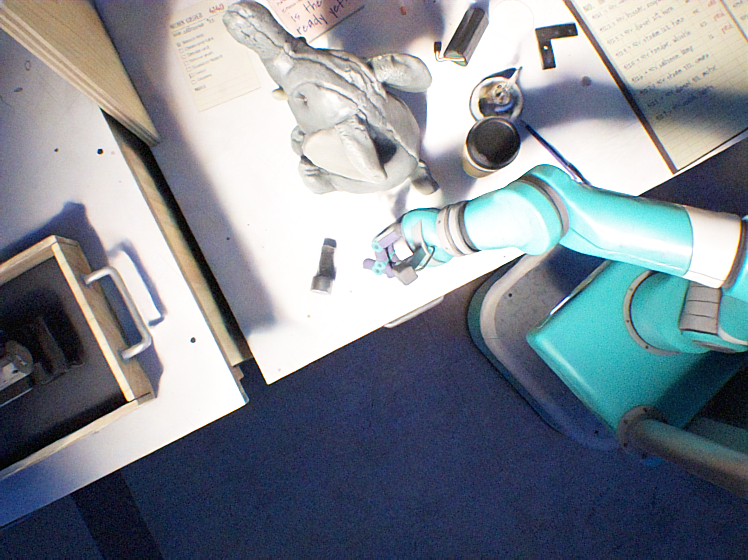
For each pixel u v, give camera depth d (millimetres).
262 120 801
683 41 784
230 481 1524
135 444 631
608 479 1505
